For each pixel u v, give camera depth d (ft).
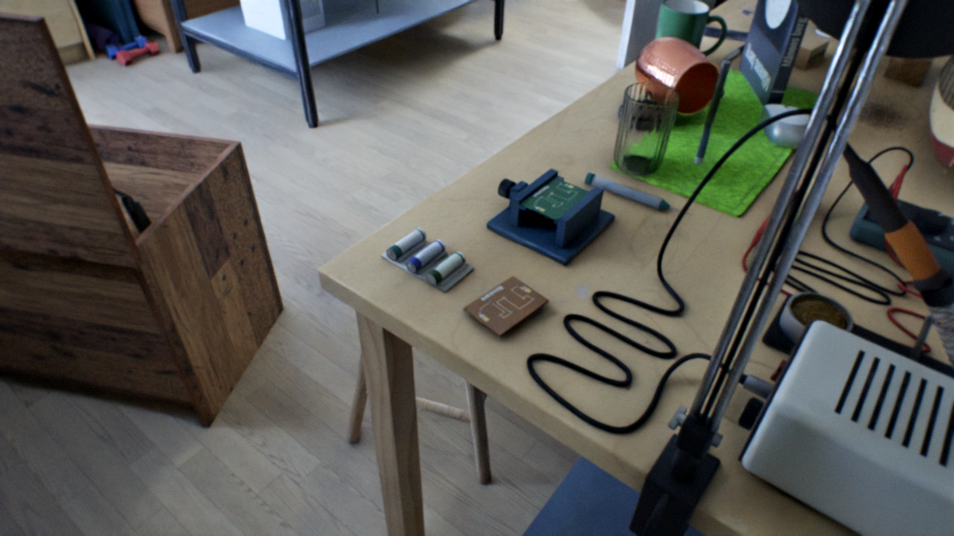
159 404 4.732
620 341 1.946
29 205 3.351
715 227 2.413
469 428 4.623
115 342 4.118
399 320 2.003
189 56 9.005
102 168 3.126
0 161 3.185
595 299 2.066
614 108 3.167
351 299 2.134
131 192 4.919
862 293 2.142
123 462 4.349
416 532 3.186
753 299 1.258
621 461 1.639
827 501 1.466
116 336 4.073
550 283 2.145
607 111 3.140
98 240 3.421
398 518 3.020
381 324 2.090
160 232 3.733
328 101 8.619
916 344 1.764
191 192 3.981
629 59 9.553
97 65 9.359
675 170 2.697
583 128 3.001
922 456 1.320
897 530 1.381
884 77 3.545
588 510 3.432
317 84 9.014
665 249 2.303
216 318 4.472
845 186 2.656
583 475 3.592
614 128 3.006
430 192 6.993
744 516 1.518
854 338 1.581
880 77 3.543
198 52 9.779
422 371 5.023
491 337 1.945
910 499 1.320
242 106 8.436
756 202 2.549
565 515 3.407
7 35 2.699
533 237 2.293
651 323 2.010
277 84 8.976
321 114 8.326
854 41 0.987
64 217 3.358
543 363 1.870
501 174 2.674
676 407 1.761
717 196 2.550
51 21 8.879
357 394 4.236
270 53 7.923
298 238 6.301
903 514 1.350
